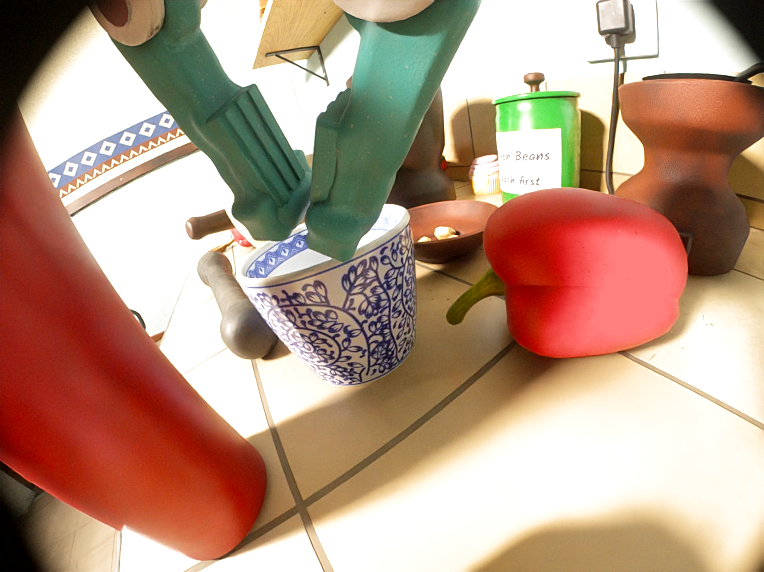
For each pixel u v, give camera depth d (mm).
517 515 70
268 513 85
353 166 52
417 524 75
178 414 63
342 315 97
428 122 284
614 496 64
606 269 74
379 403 120
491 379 116
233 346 145
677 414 76
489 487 80
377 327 108
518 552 61
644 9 135
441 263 218
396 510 80
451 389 117
